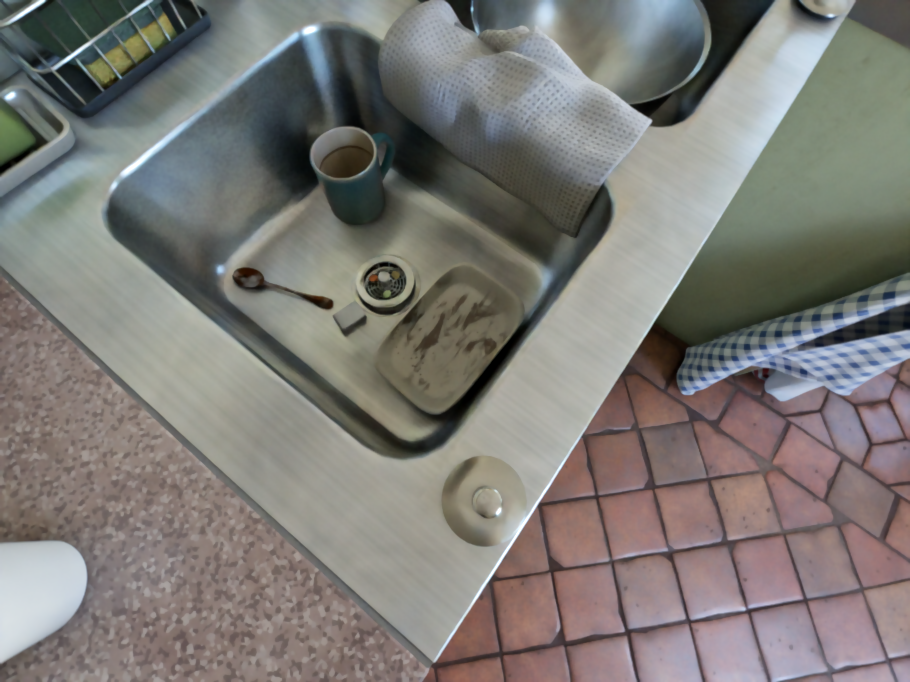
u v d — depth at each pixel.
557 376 0.311
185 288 0.375
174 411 0.296
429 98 0.414
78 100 0.378
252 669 0.250
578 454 1.139
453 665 0.980
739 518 1.097
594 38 0.610
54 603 0.234
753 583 1.049
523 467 0.290
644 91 0.576
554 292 0.493
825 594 1.045
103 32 0.346
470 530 0.268
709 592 1.040
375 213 0.546
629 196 0.364
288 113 0.467
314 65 0.455
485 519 0.269
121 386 0.302
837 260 0.757
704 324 1.128
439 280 0.503
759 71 0.415
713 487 1.120
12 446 0.286
